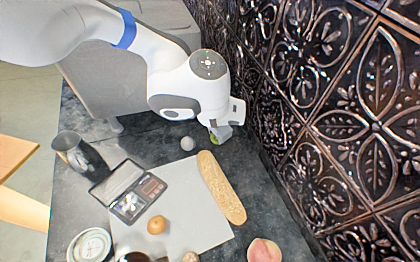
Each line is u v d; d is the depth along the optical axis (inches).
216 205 22.13
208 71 13.27
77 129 26.16
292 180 20.61
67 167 22.97
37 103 73.82
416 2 8.16
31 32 8.65
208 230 20.53
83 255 17.92
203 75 12.91
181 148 26.06
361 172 12.66
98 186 21.99
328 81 13.20
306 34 13.95
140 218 20.54
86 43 16.29
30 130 66.77
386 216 11.82
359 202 13.41
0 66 83.37
